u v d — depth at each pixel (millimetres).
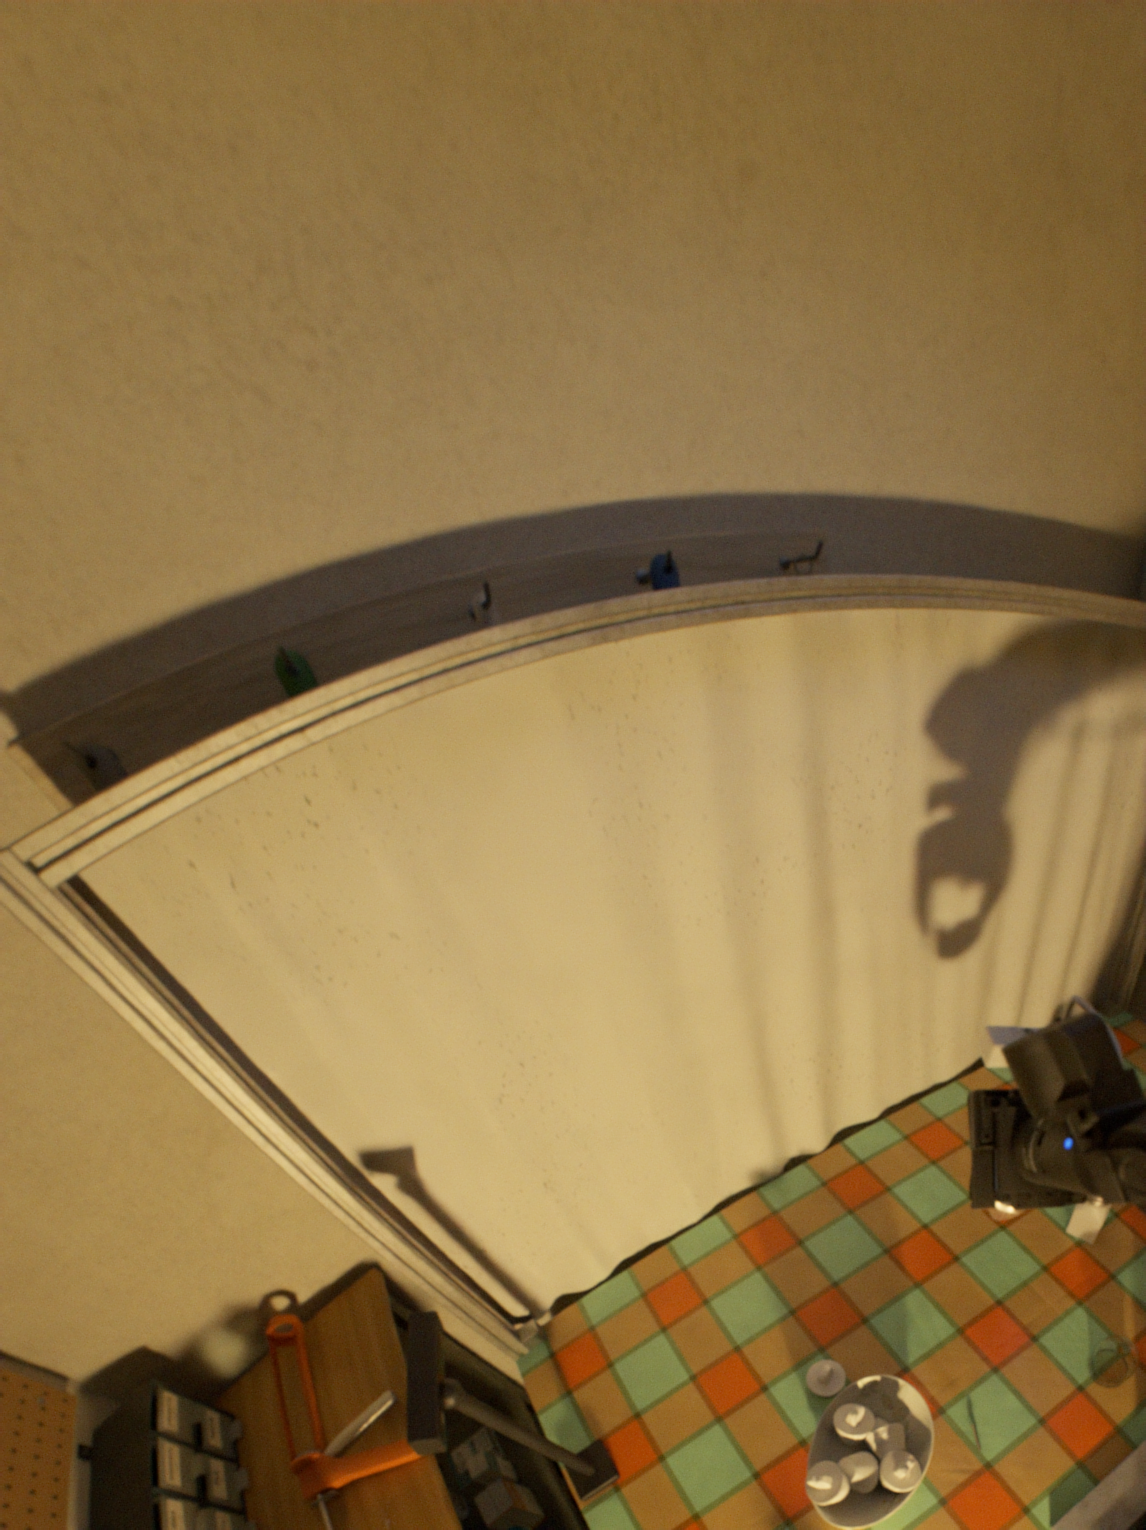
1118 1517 657
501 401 177
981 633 424
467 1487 958
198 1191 452
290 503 160
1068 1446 711
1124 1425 721
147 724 190
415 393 150
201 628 179
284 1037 345
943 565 459
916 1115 980
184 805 177
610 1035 572
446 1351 891
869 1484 652
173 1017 247
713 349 203
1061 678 508
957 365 269
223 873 235
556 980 495
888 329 228
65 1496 342
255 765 191
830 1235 865
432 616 266
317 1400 600
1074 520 459
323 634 228
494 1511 834
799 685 388
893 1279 828
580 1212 729
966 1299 811
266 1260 570
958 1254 846
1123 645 492
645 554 316
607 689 315
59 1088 286
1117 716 581
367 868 303
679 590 258
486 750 301
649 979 553
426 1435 379
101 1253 389
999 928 823
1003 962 889
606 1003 541
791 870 550
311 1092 394
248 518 152
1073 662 492
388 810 286
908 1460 638
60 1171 318
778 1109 834
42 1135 291
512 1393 1050
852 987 746
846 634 372
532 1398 747
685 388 220
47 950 228
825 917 631
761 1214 886
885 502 370
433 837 325
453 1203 587
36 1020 246
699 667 334
